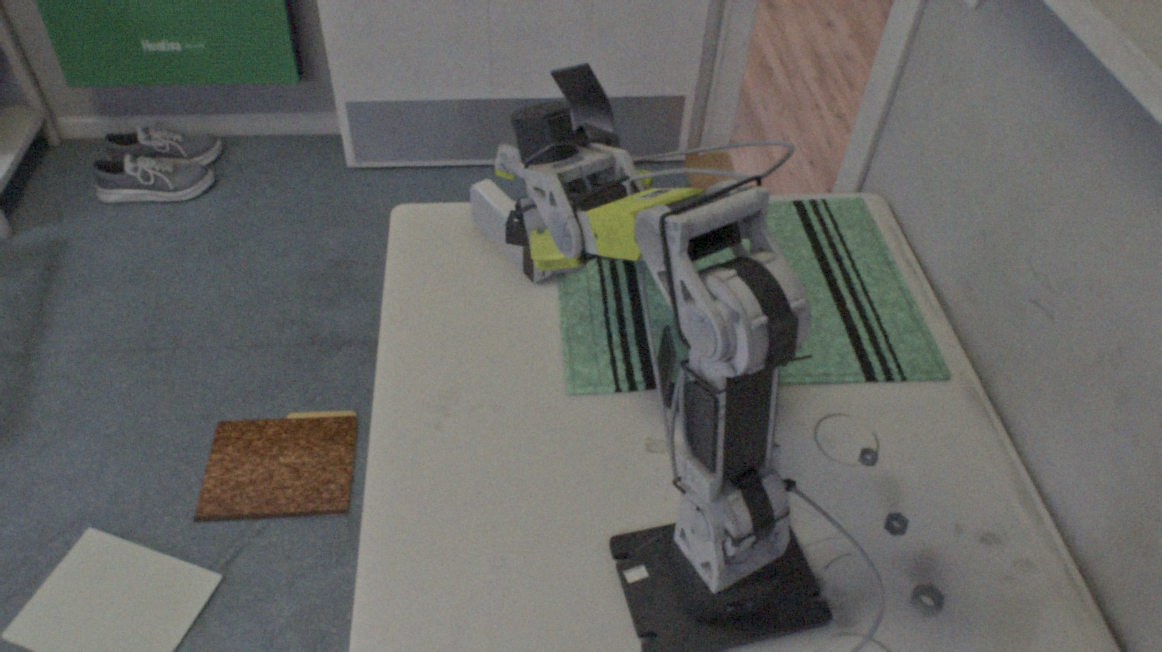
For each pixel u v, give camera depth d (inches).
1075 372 34.10
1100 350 32.65
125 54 88.49
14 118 95.44
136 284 84.92
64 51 87.76
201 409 74.72
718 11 89.25
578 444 36.95
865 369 40.00
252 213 92.68
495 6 85.24
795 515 34.84
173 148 96.23
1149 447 30.34
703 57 92.96
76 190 94.59
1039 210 36.02
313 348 79.80
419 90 91.38
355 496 69.19
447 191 96.06
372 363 78.73
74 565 64.24
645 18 87.25
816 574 33.09
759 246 25.09
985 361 40.39
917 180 46.29
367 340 80.63
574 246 29.49
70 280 85.08
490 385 39.04
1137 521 31.04
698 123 99.02
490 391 38.80
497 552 33.40
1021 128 37.06
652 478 35.87
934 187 44.53
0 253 87.47
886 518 32.41
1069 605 32.49
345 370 78.09
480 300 42.71
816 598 32.43
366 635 31.04
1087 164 33.02
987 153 39.66
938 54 43.71
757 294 23.19
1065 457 34.88
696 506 28.26
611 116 41.02
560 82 39.92
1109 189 31.89
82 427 73.13
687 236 23.43
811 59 117.50
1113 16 19.62
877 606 32.27
